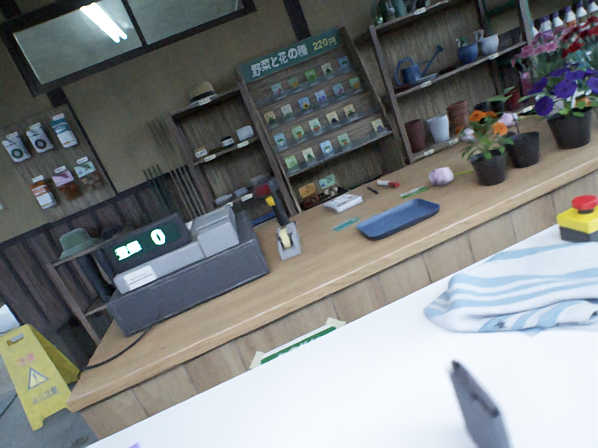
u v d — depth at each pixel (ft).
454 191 3.482
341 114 9.280
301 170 8.919
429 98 10.396
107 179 9.316
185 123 9.353
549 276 2.097
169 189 9.672
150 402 2.763
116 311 3.161
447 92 10.456
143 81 9.006
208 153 9.616
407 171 4.705
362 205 4.138
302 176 10.189
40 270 9.494
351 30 9.648
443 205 3.278
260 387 2.229
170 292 3.211
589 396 1.435
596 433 1.306
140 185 9.495
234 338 2.737
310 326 2.873
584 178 3.048
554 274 2.116
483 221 2.911
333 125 9.210
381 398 1.814
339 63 9.510
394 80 10.101
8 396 9.964
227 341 2.730
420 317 2.262
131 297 3.160
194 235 3.475
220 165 9.738
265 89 9.345
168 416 2.304
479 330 1.946
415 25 9.882
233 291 3.297
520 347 1.775
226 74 9.321
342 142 9.093
